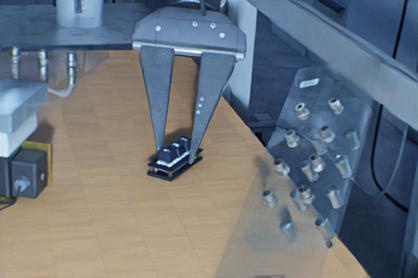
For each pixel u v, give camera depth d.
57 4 1.553
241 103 1.486
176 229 0.758
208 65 0.912
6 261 0.687
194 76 1.195
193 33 0.920
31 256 0.697
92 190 0.823
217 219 0.782
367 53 0.842
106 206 0.792
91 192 0.819
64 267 0.684
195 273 0.689
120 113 1.033
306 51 4.090
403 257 1.744
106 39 1.486
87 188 0.827
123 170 0.873
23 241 0.720
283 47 4.257
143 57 0.911
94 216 0.772
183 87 1.145
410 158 2.957
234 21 1.377
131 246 0.724
